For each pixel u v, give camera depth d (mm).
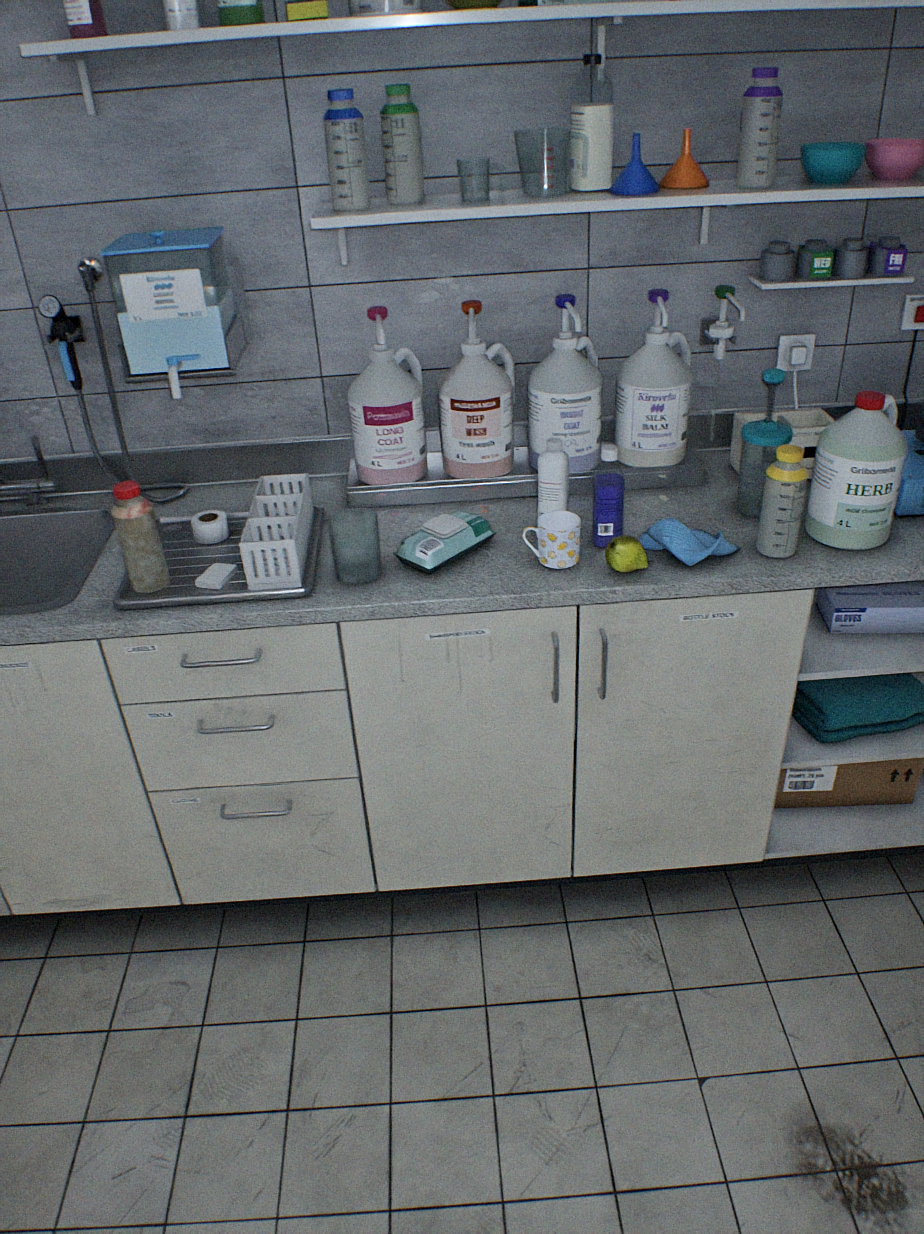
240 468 2170
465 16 1547
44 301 1881
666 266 1993
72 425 2114
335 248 1939
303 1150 1744
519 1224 1613
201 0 1685
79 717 1818
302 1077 1872
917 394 2178
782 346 2087
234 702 1817
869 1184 1631
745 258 1991
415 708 1847
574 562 1765
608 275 1997
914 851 2272
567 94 1804
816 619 2039
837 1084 1796
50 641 1696
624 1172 1680
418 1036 1938
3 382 2052
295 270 1959
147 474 2166
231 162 1839
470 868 2102
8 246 1899
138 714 1821
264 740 1872
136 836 1998
